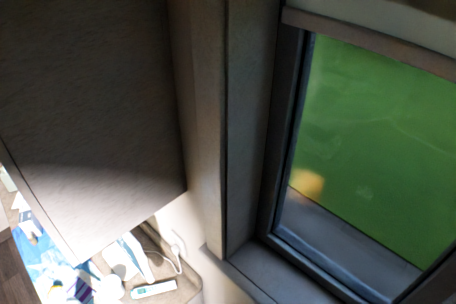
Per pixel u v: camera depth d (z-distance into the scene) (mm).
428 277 469
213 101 463
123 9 402
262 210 751
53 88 381
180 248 1033
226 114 476
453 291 420
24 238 1252
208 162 567
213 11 368
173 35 480
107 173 527
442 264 433
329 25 364
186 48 471
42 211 455
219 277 910
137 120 523
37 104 373
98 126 467
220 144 509
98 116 459
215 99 456
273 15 436
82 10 358
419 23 287
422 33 290
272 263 772
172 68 525
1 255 2087
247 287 720
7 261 2051
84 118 441
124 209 604
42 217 459
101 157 500
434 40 283
